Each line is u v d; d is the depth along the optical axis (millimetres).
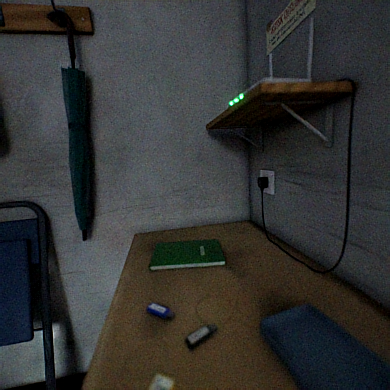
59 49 687
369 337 301
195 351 298
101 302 847
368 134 362
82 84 671
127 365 284
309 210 526
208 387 250
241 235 715
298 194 563
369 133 360
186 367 276
